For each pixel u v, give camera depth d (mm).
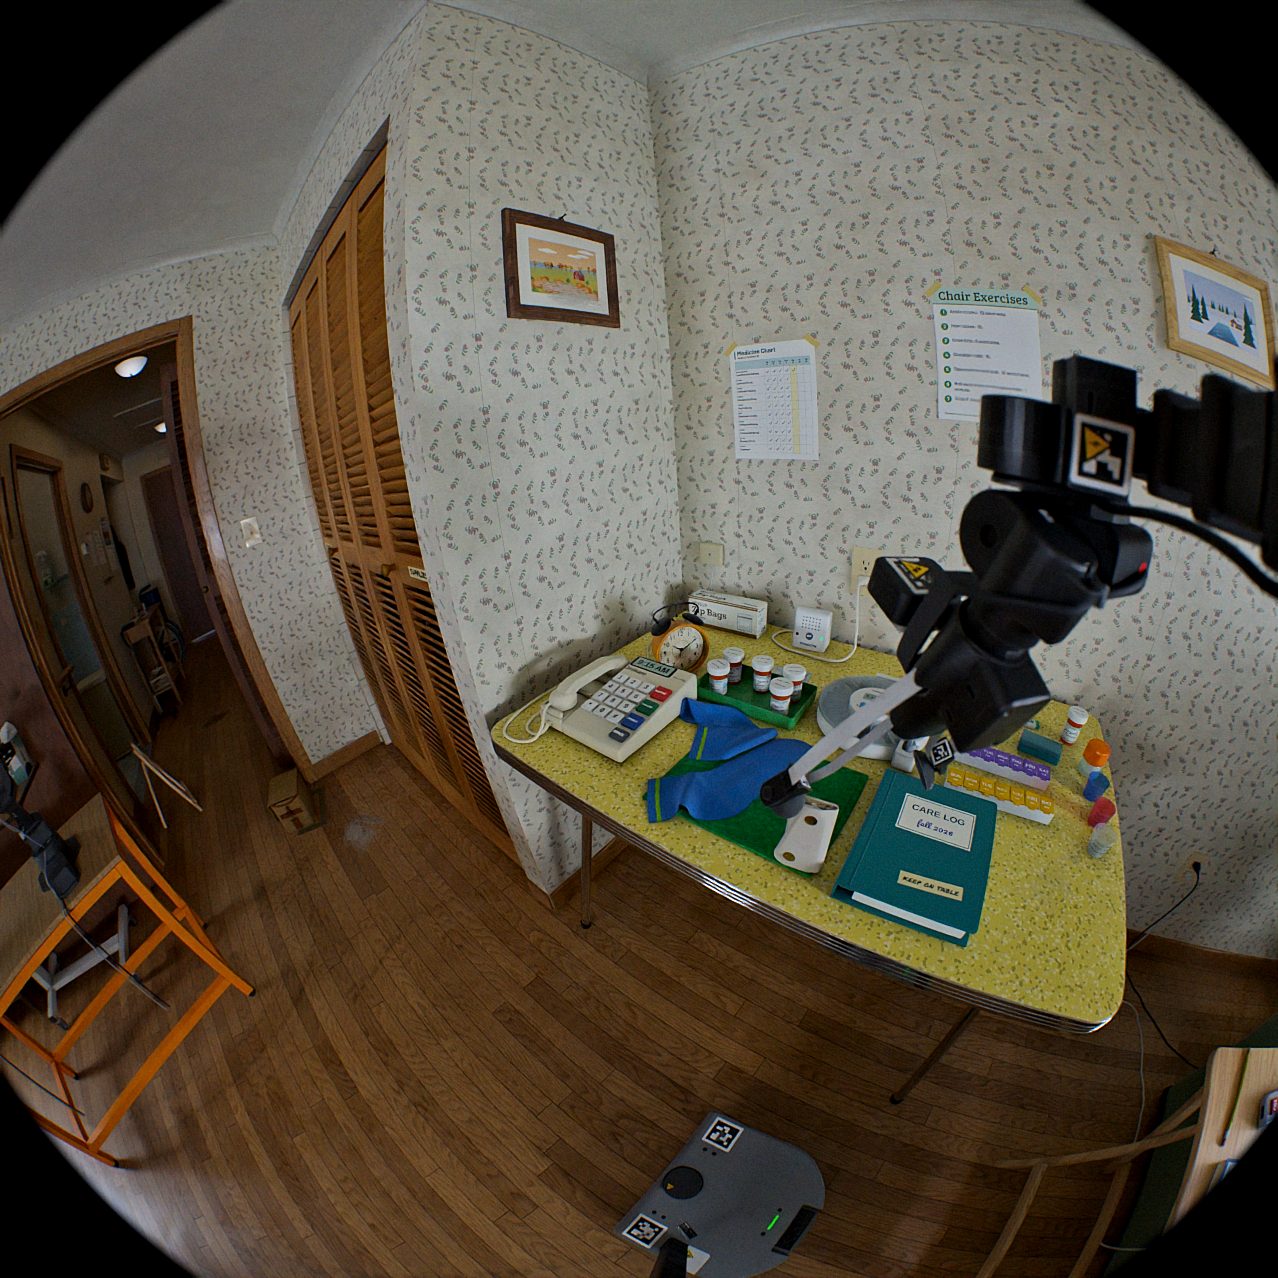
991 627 182
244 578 1337
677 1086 744
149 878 983
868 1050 751
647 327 956
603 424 946
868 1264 241
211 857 1235
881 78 357
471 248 572
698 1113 678
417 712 1408
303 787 1538
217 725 2135
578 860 1267
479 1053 806
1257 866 355
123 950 622
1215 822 483
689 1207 402
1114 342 419
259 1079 552
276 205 716
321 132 472
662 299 963
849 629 1059
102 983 499
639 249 852
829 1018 854
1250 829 390
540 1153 581
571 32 377
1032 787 564
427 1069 741
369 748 1946
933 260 576
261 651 1454
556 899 1209
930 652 222
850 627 1055
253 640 1408
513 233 605
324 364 938
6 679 438
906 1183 409
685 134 680
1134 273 311
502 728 840
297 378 1193
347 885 1249
